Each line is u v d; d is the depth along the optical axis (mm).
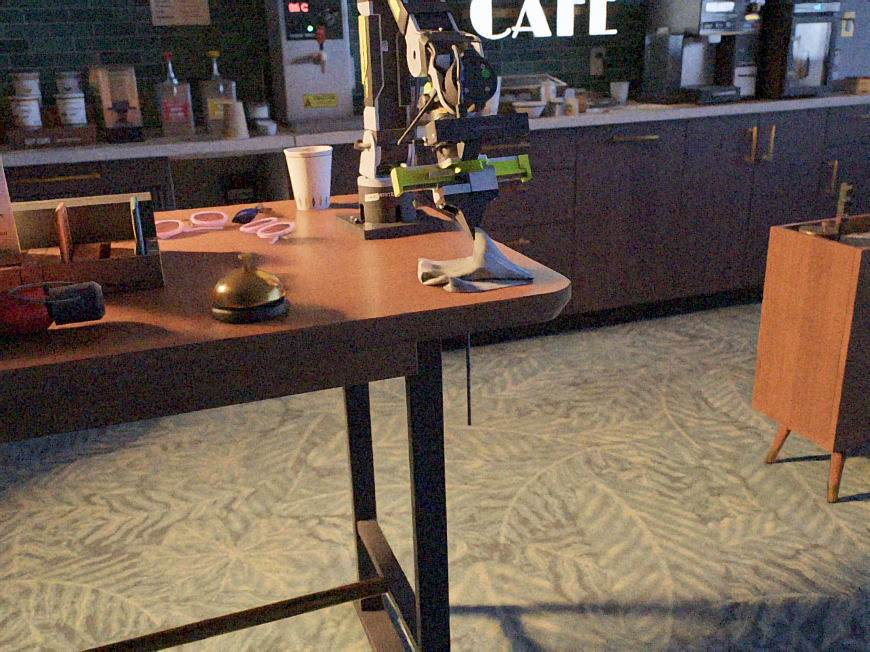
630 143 3223
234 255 1205
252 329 882
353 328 899
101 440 2642
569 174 3173
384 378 1054
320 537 2074
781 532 2030
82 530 2146
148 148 2592
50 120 2705
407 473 2368
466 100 975
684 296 3542
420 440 1168
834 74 3845
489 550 1996
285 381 1009
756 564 1912
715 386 2881
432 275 1024
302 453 2508
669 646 1665
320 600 1456
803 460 2366
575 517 2121
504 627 1733
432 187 1036
